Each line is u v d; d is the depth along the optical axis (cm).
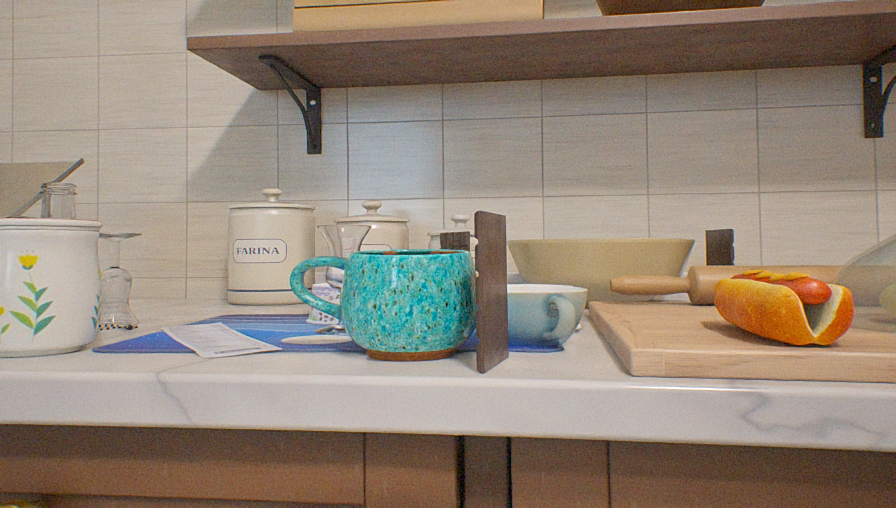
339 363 49.1
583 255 86.4
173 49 123.4
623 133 111.9
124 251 122.8
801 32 90.8
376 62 102.7
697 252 109.4
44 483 48.7
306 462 46.2
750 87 109.5
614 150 111.9
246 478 46.7
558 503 43.8
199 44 96.4
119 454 48.0
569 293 54.7
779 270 75.2
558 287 61.4
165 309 97.2
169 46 123.5
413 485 45.2
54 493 48.6
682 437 40.9
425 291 47.9
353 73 108.9
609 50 97.6
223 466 47.0
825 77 108.1
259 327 70.7
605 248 85.6
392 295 47.9
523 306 54.2
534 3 91.3
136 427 48.0
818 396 40.0
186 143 122.2
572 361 49.4
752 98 109.4
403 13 93.7
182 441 47.5
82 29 125.9
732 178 109.2
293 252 103.3
